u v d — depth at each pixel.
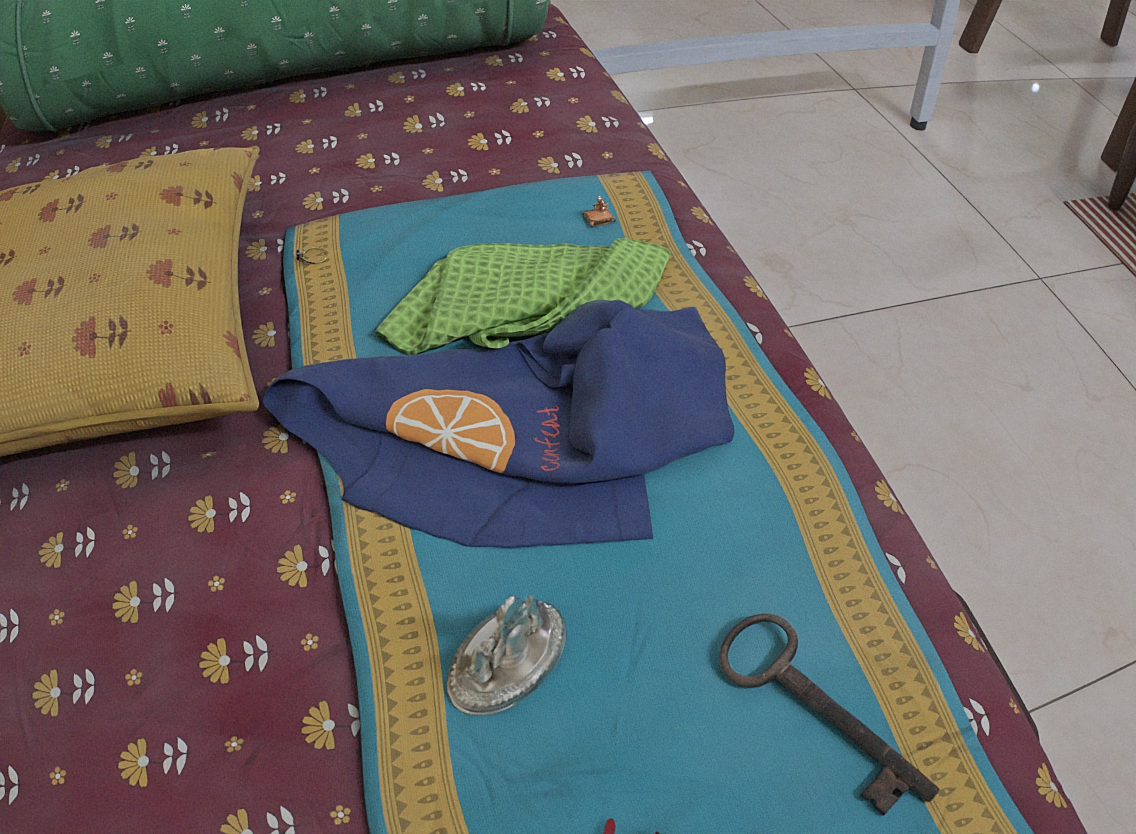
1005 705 0.458
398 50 0.869
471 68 0.906
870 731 0.435
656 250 0.672
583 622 0.488
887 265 1.369
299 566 0.517
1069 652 0.935
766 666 0.471
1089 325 1.292
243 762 0.436
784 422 0.581
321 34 0.817
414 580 0.504
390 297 0.658
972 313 1.301
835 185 1.509
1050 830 0.411
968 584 0.998
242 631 0.487
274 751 0.442
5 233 0.581
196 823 0.415
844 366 1.224
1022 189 1.531
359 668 0.468
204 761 0.435
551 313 0.596
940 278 1.353
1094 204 1.506
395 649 0.476
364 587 0.501
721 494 0.544
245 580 0.508
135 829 0.410
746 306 0.657
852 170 1.543
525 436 0.561
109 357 0.519
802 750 0.439
